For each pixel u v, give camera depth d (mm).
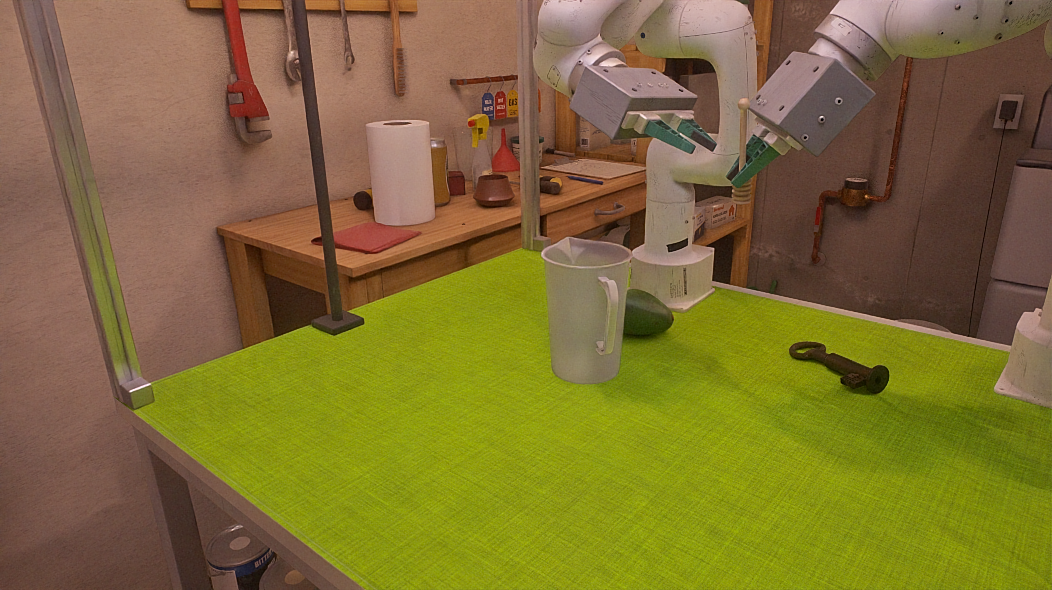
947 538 618
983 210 2510
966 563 589
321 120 1710
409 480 713
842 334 1035
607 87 741
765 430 790
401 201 1508
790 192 2938
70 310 1359
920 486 689
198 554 982
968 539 616
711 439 775
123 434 1489
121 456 1495
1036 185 1927
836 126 637
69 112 767
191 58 1440
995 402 840
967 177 2513
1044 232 1945
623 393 877
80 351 1388
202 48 1453
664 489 692
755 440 771
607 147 2527
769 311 1125
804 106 632
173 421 832
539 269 1347
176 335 1535
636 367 945
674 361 960
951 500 668
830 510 657
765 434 782
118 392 874
